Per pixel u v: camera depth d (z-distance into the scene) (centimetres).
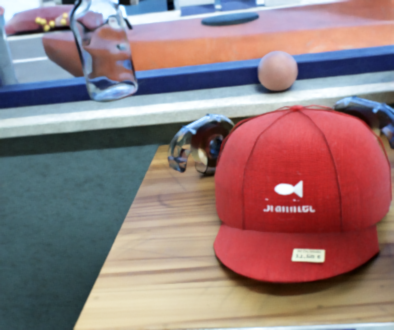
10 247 94.3
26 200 90.2
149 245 55.0
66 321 99.6
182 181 69.2
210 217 59.0
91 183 87.8
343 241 47.6
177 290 47.1
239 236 50.7
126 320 44.1
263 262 45.4
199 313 43.7
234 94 82.2
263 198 49.1
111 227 90.7
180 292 46.7
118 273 50.8
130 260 52.7
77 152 85.8
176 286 47.7
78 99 90.7
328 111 54.2
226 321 42.4
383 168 51.8
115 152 85.2
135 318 44.2
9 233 93.2
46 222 91.6
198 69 88.7
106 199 88.7
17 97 91.7
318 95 76.0
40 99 91.4
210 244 53.7
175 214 60.8
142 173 86.2
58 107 88.5
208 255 51.8
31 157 87.0
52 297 97.7
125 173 86.5
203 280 48.0
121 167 86.1
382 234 51.4
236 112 77.5
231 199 52.1
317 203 47.8
